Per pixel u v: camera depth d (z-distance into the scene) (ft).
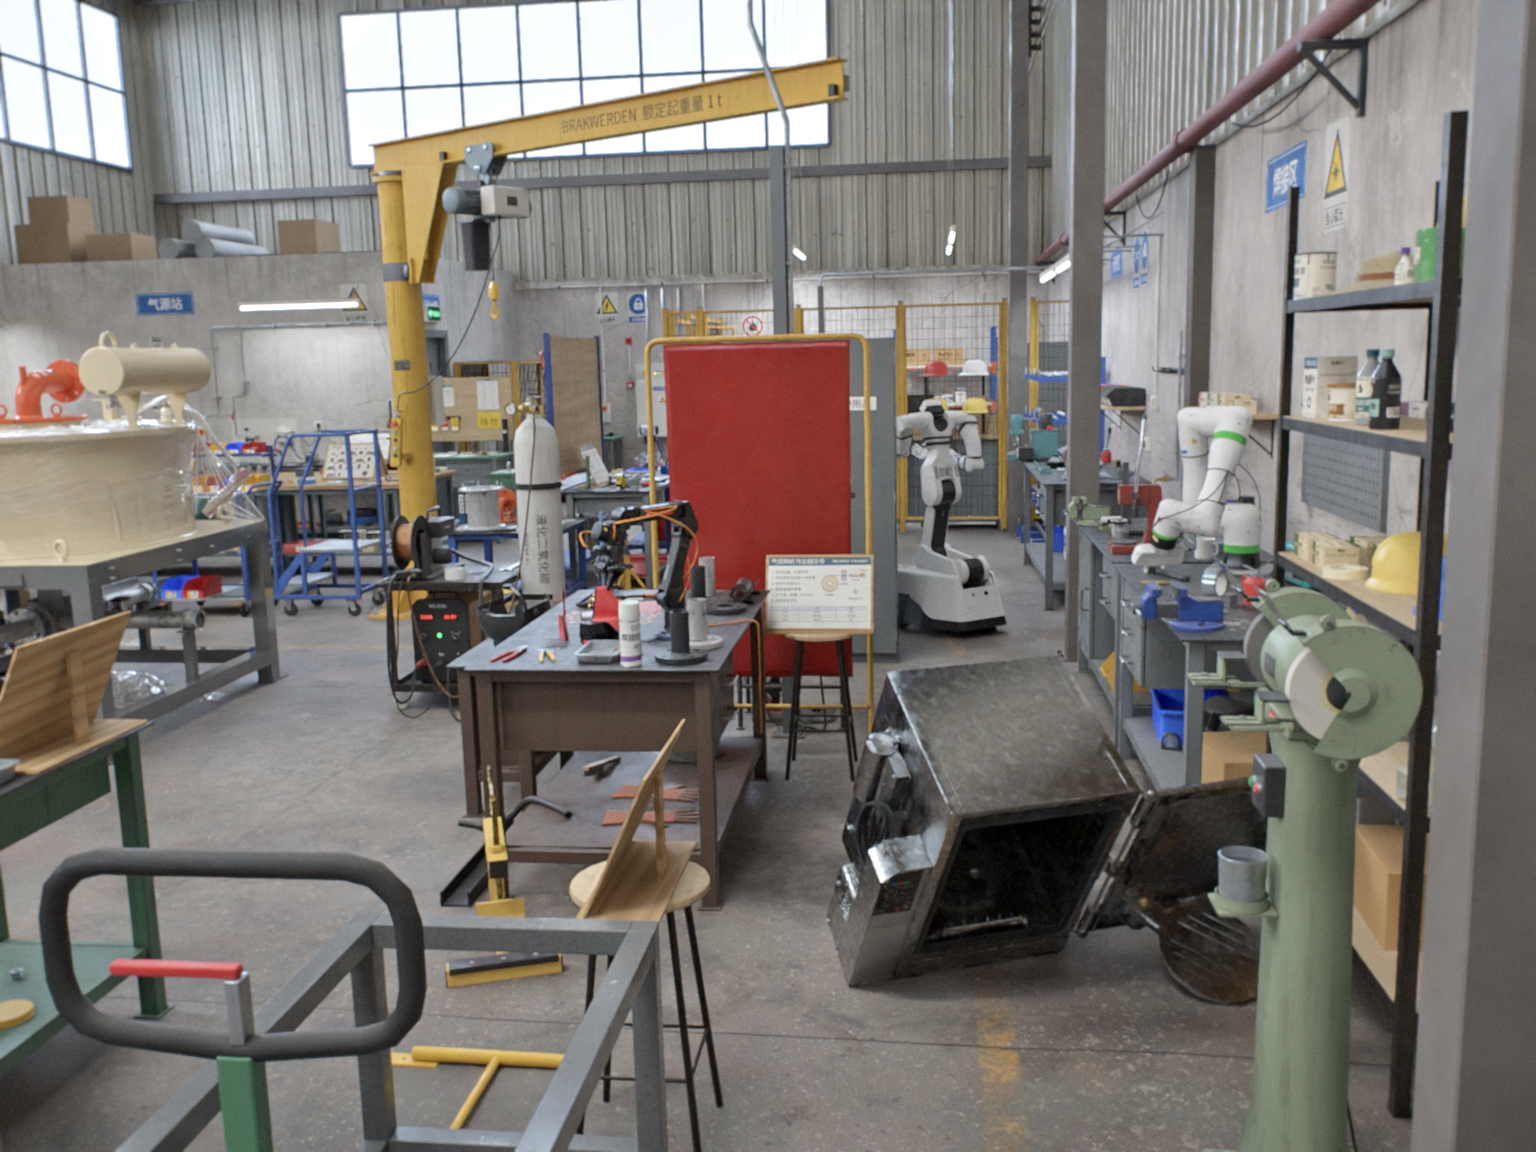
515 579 22.012
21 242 44.880
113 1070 10.806
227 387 44.177
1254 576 15.019
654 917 8.682
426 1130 8.632
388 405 42.234
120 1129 9.959
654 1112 8.275
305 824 16.539
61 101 49.634
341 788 17.923
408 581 21.264
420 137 28.478
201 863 4.312
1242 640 13.284
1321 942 8.167
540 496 21.609
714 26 51.894
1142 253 29.585
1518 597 6.020
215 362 44.082
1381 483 13.958
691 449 18.323
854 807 12.661
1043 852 12.563
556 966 12.320
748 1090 10.270
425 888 14.412
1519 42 5.687
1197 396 22.784
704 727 13.350
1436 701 12.293
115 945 11.654
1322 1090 8.305
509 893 14.217
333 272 43.099
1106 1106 9.929
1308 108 16.786
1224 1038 10.861
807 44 51.593
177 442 21.447
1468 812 6.267
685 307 53.678
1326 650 7.468
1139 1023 11.138
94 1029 4.462
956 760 10.909
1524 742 6.123
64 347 44.626
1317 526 16.496
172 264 43.699
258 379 44.003
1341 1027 8.231
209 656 24.149
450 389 43.089
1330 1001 8.215
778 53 51.777
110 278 44.032
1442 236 8.671
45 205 44.836
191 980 12.372
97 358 19.600
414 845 15.716
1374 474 14.176
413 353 29.523
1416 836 9.322
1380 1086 10.102
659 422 53.869
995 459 41.896
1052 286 50.610
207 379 21.947
